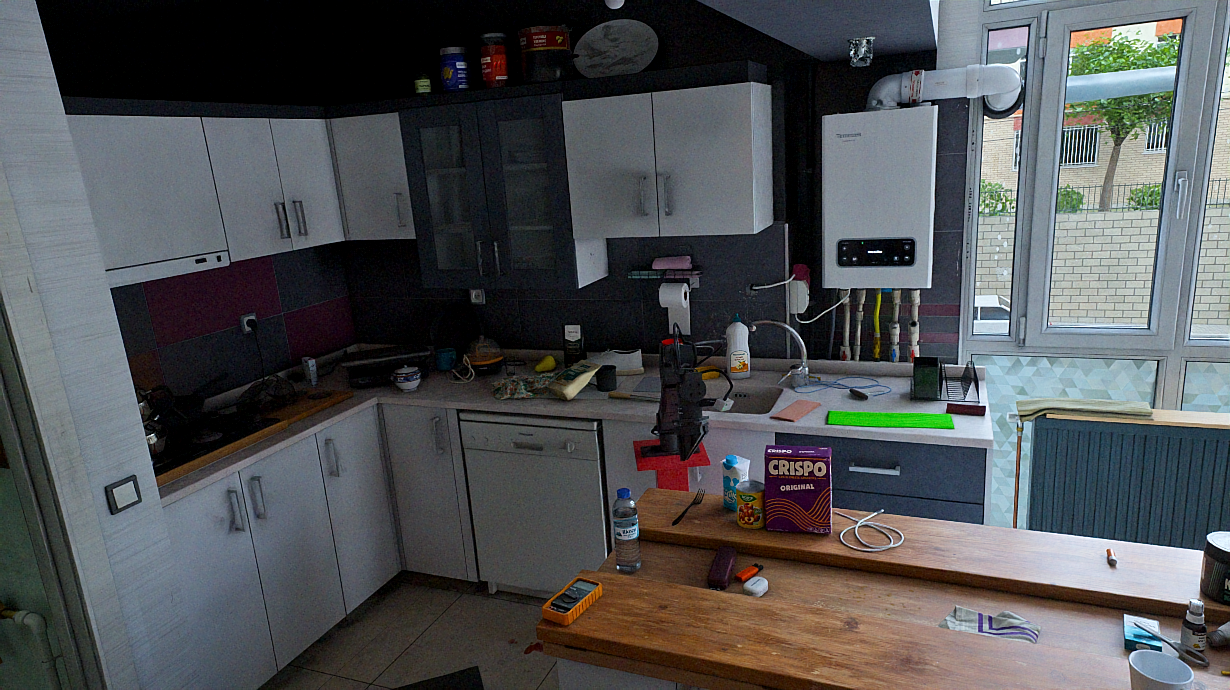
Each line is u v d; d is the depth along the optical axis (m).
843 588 1.780
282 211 3.036
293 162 3.124
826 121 2.810
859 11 1.798
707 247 3.120
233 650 2.610
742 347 3.023
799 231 3.243
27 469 1.963
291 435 2.793
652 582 1.793
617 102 2.776
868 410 2.616
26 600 2.390
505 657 2.909
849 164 2.818
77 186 1.997
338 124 3.259
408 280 3.728
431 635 3.078
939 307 3.110
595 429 2.843
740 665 1.494
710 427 2.667
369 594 3.218
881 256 2.856
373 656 2.978
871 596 1.743
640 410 2.778
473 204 3.110
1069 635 1.576
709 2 1.520
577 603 1.696
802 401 2.723
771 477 1.947
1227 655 1.499
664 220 2.822
